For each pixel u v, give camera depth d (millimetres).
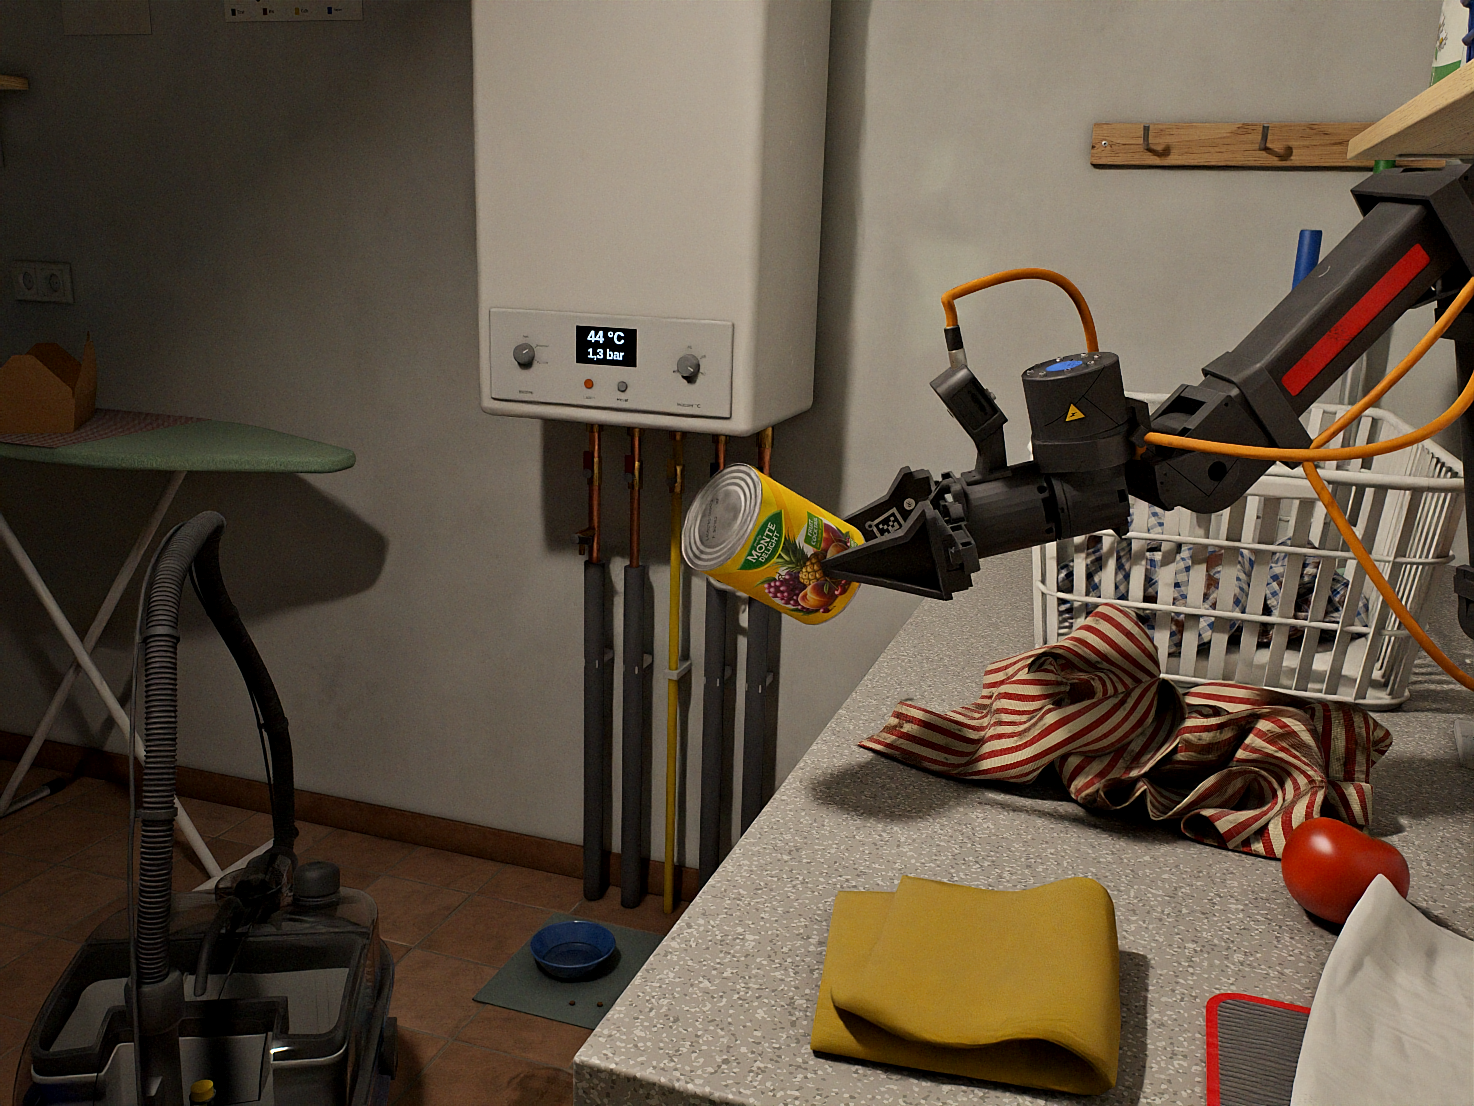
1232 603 1183
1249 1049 611
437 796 2657
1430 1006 647
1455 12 1220
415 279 2400
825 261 2134
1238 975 676
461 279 2368
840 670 2292
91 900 2444
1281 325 846
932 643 1201
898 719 969
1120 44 1914
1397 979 666
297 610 2669
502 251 1944
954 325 827
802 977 661
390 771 2683
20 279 2707
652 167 1835
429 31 2278
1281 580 1248
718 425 1890
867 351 2145
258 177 2464
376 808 2703
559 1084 1962
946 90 2010
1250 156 1875
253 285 2523
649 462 2325
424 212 2362
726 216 1815
